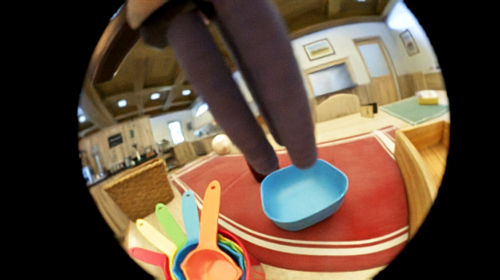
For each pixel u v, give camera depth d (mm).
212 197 104
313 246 52
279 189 154
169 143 3840
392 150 100
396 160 73
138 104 1840
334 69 2097
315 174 152
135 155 890
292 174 161
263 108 58
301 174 161
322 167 140
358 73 1700
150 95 2203
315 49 2034
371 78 1598
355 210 67
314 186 140
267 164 56
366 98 1744
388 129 159
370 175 98
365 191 81
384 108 292
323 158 215
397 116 170
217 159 494
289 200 132
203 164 470
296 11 1360
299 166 53
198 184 264
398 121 149
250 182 224
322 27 1624
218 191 114
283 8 1263
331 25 1496
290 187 154
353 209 70
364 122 285
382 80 1420
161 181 170
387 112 241
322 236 60
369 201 64
